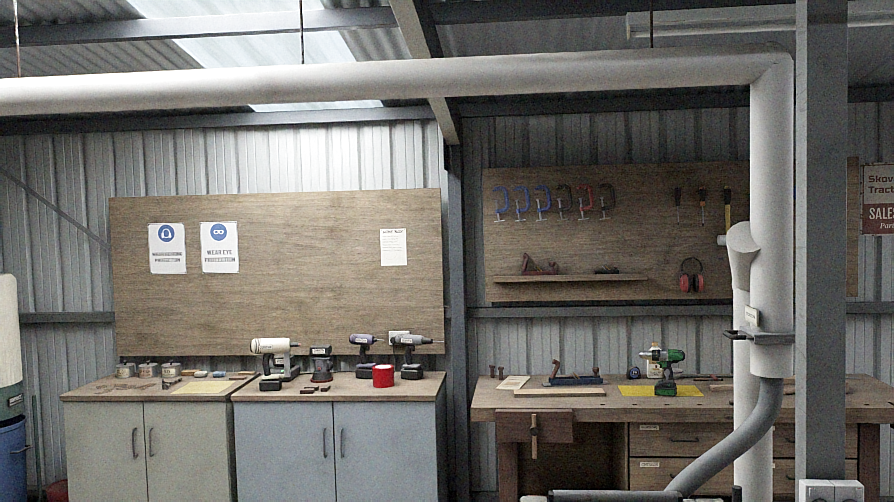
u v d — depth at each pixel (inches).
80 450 150.72
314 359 155.59
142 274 167.65
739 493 64.85
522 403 137.30
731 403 132.19
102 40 117.84
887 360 155.80
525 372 163.64
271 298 164.98
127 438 149.52
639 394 141.31
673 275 155.24
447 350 165.08
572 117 159.18
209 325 166.83
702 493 135.54
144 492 149.90
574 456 158.11
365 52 132.79
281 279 164.47
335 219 162.37
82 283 172.73
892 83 150.97
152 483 149.60
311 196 162.58
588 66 69.99
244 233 164.64
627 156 159.46
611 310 158.16
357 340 157.17
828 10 57.14
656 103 154.50
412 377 154.80
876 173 153.55
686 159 157.31
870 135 153.28
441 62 71.72
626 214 155.40
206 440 147.86
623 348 161.16
